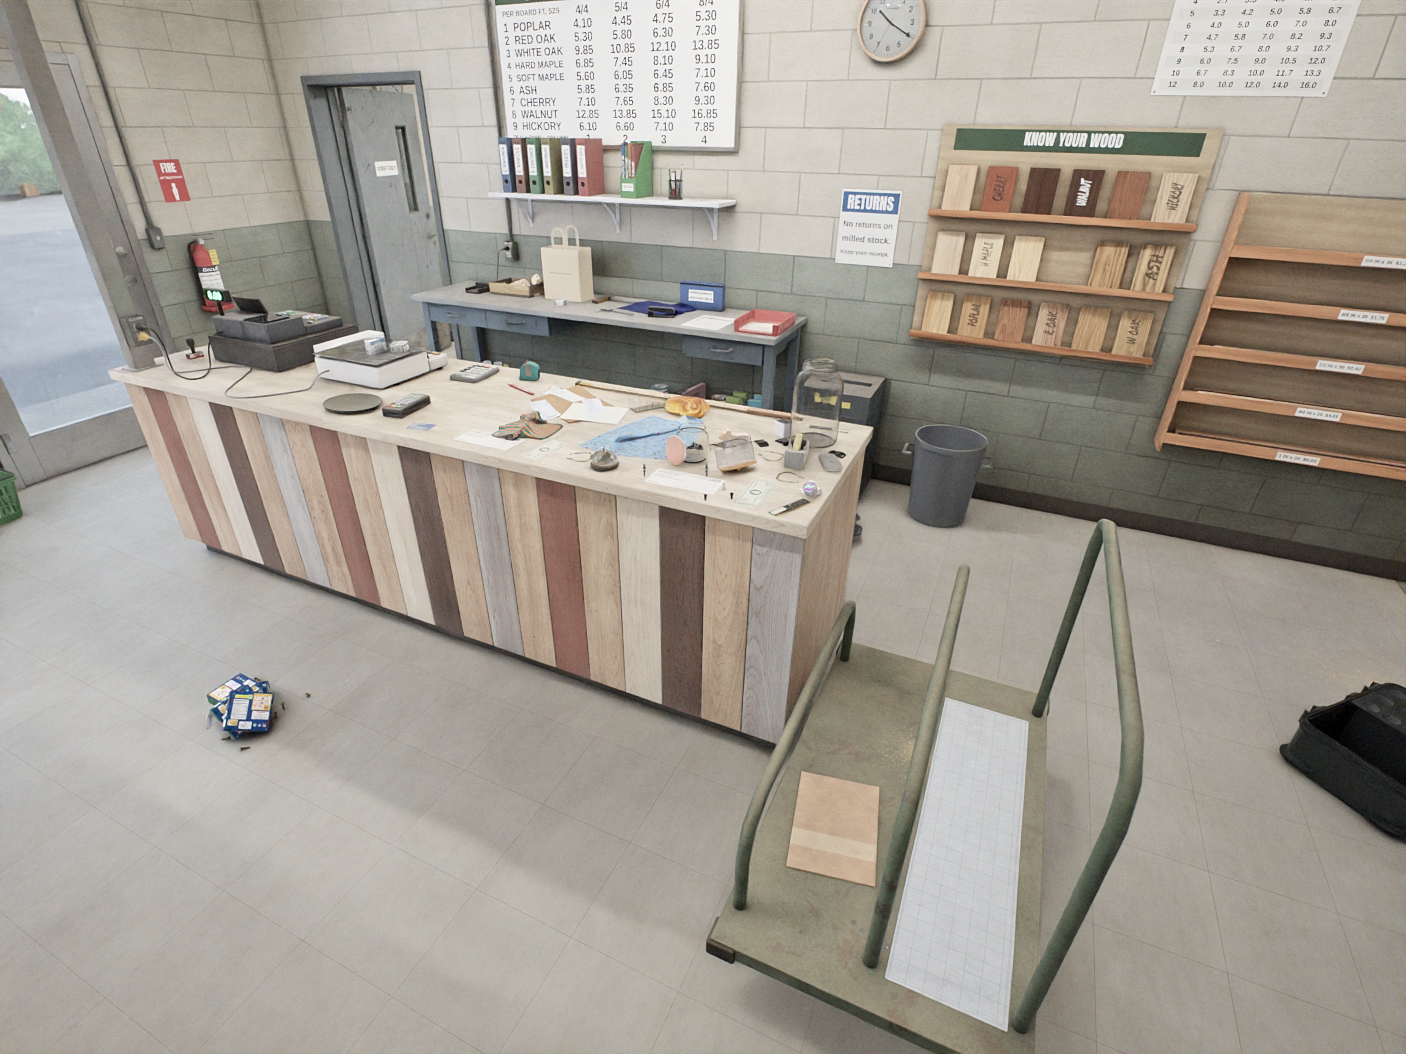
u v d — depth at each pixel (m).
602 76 3.761
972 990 1.420
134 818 2.046
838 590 2.542
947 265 3.425
